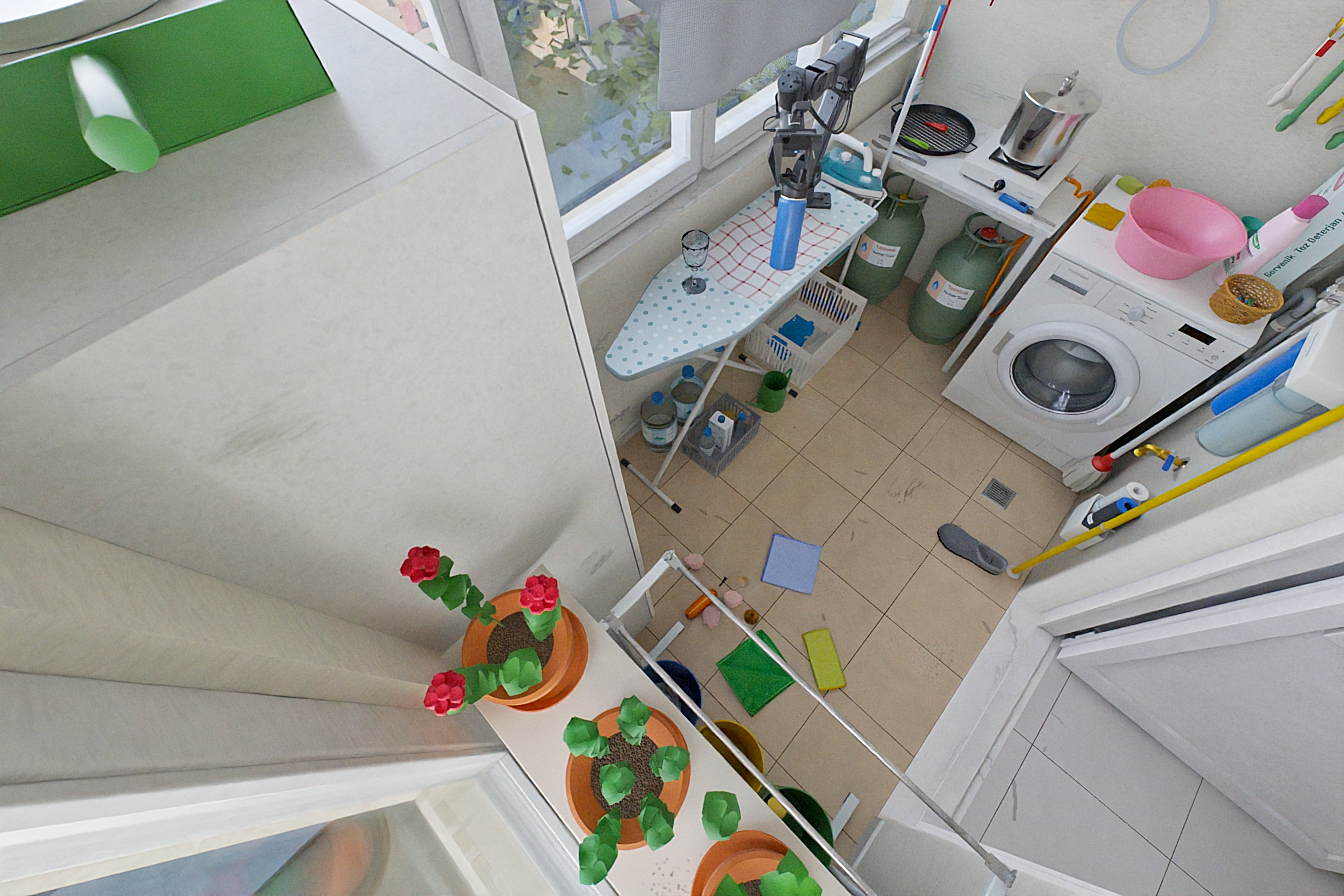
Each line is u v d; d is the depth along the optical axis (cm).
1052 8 172.8
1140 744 173.0
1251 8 144.9
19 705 23.6
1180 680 150.1
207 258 28.6
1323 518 108.5
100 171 31.8
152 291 27.5
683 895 60.4
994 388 216.6
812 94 131.4
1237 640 126.9
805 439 230.4
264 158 33.0
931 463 224.1
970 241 219.1
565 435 64.6
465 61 92.2
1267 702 133.4
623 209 140.2
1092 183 188.7
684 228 166.4
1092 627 184.5
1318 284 163.2
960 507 214.2
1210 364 156.8
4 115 28.1
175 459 32.0
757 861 52.7
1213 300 151.2
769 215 169.6
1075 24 171.5
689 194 154.0
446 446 49.6
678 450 228.2
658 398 201.7
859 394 241.7
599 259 141.0
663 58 63.0
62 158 30.4
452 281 38.9
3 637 23.5
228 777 31.3
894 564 202.9
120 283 27.7
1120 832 161.6
